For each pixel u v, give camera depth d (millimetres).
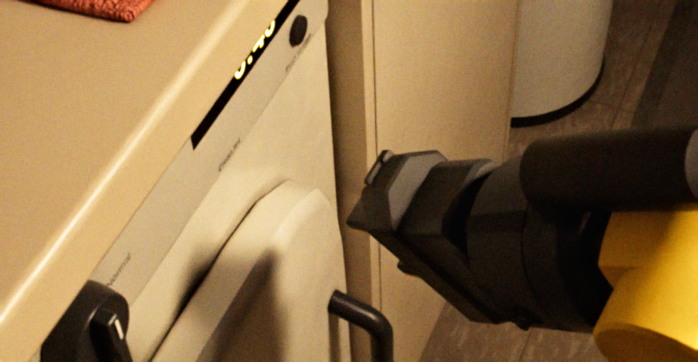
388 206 598
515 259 524
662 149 430
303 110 819
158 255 648
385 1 843
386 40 873
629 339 446
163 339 703
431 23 980
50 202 461
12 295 432
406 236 598
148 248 634
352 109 880
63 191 465
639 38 1851
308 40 772
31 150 481
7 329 429
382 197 599
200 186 675
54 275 450
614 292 462
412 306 1236
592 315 505
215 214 723
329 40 835
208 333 694
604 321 452
